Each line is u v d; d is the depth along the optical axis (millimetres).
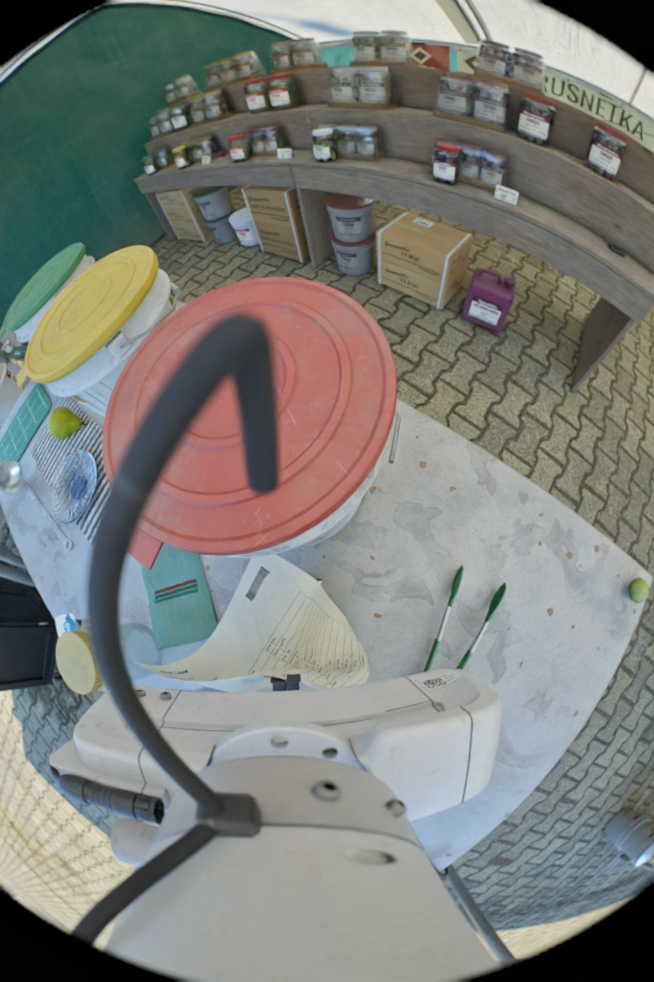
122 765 70
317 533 242
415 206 963
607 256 623
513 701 320
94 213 1510
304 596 286
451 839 246
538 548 381
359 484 205
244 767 59
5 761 914
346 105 750
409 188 894
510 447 1230
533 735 294
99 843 721
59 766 59
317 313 246
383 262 1442
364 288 1601
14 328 391
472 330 1435
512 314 1441
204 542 199
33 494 529
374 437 205
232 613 295
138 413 243
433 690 130
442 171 744
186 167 1258
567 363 1311
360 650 315
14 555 801
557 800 664
